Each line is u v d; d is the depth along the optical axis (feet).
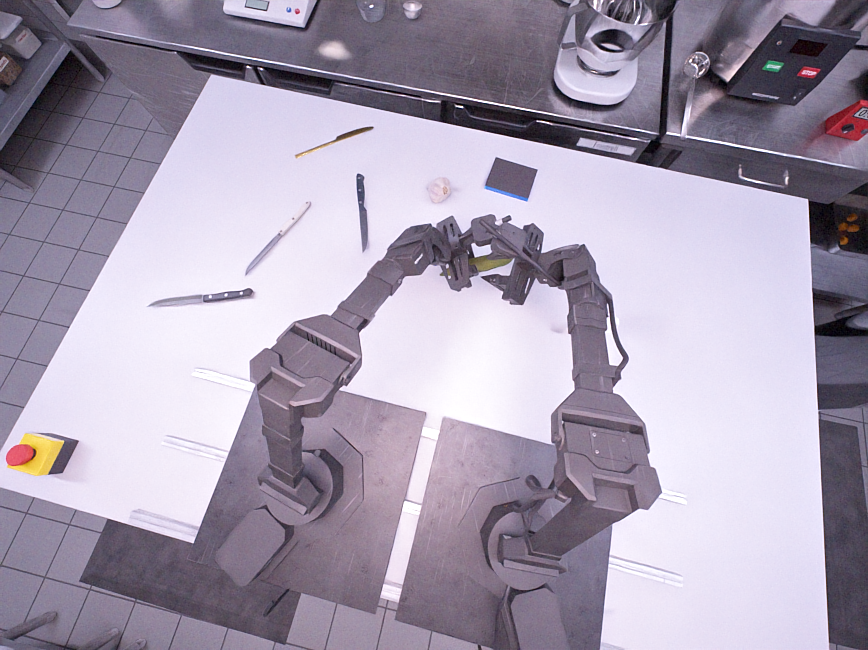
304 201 3.121
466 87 3.487
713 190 3.197
